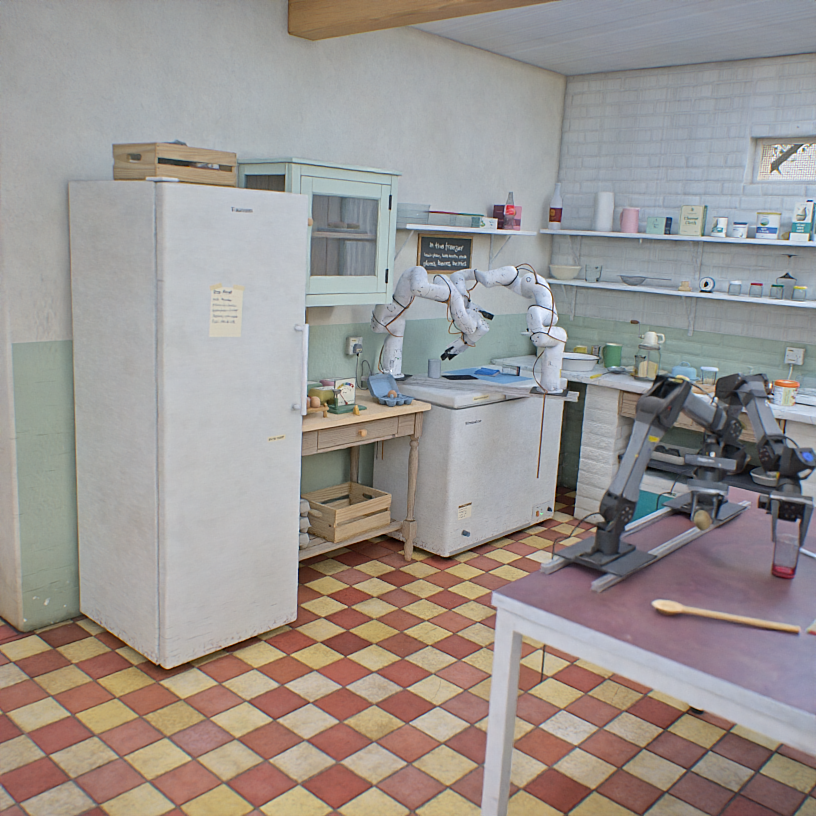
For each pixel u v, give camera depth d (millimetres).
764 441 2234
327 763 2598
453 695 3020
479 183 4844
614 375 4852
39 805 2347
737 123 4610
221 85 3514
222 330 2921
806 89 4356
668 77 4839
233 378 2992
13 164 2967
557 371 4096
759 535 2388
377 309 4171
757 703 1537
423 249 4583
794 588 2026
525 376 4712
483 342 5134
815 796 2567
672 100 4840
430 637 3442
